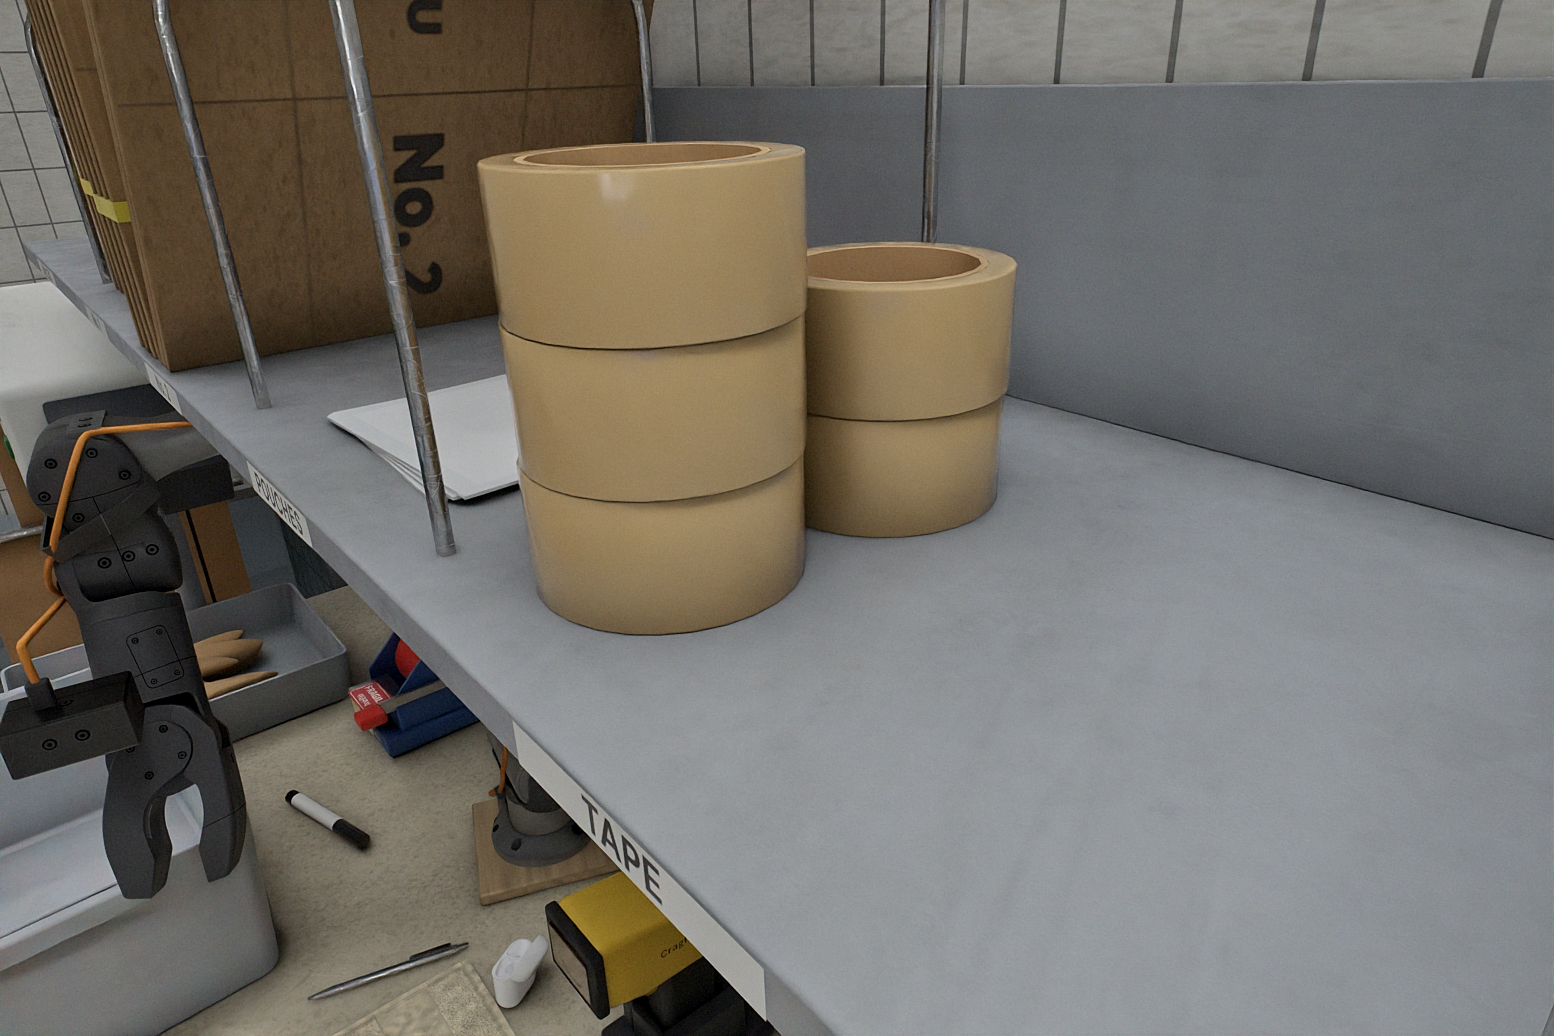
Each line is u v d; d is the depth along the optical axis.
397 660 1.229
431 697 1.193
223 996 0.882
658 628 0.338
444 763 1.173
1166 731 0.284
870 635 0.336
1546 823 0.248
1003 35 0.515
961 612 0.348
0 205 2.027
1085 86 0.476
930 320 0.366
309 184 0.629
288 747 1.212
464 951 0.924
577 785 0.274
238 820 0.741
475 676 0.322
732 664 0.322
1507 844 0.242
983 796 0.261
